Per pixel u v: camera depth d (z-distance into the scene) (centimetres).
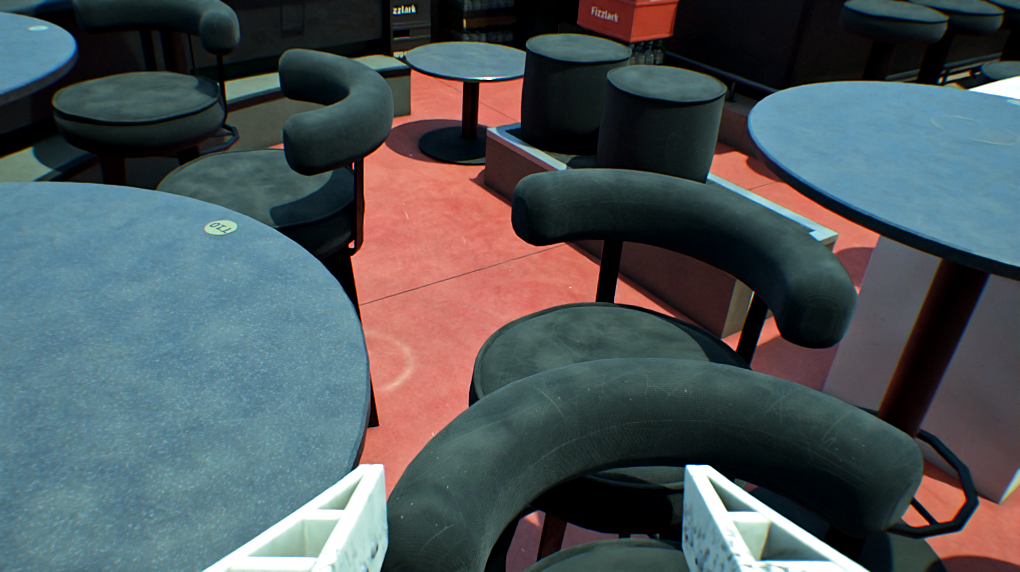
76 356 62.6
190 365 62.4
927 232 92.0
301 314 69.6
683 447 73.4
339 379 62.0
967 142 121.5
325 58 158.6
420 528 55.8
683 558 80.6
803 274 92.8
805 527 171.0
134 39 300.2
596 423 69.9
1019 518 180.8
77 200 86.5
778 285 97.3
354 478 12.4
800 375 224.6
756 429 70.6
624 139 255.8
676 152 252.4
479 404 68.2
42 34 144.9
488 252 277.5
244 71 358.3
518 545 166.2
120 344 64.3
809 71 381.7
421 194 316.4
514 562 162.3
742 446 71.8
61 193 87.8
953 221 95.2
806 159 110.7
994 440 180.9
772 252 100.1
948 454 153.2
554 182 110.6
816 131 121.6
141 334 65.6
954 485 189.1
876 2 318.5
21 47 136.8
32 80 122.2
